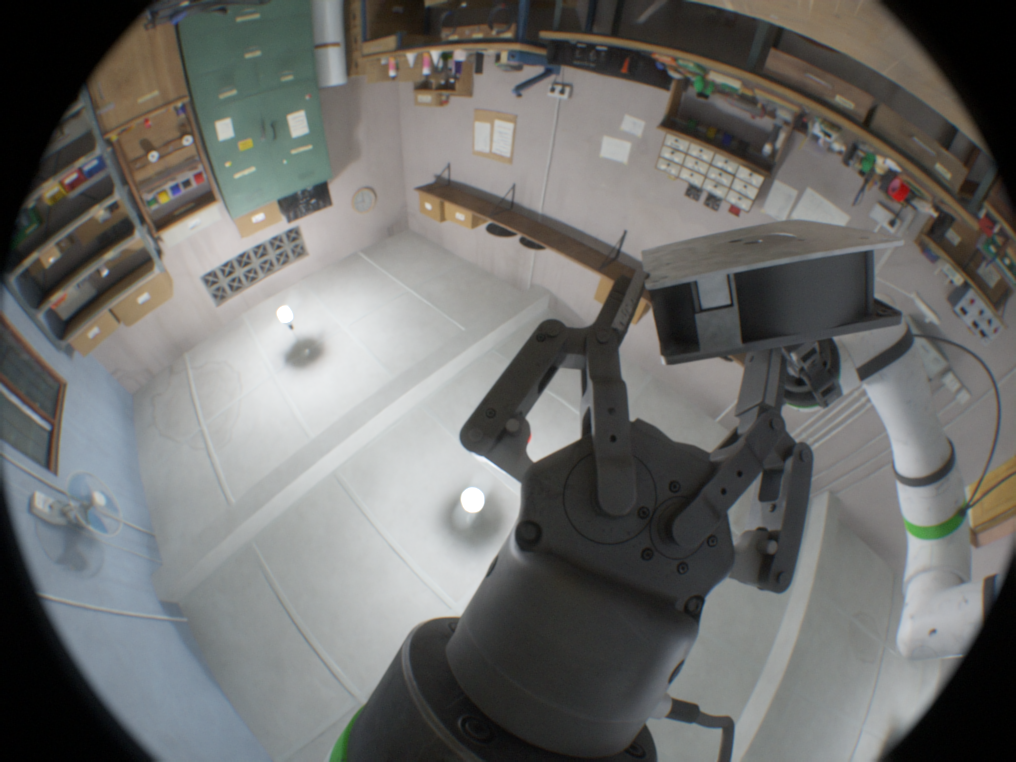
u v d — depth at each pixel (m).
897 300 1.095
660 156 1.521
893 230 0.927
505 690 0.059
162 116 1.099
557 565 0.077
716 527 0.090
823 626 1.463
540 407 2.560
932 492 0.219
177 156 1.419
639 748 0.058
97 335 1.302
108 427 1.414
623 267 2.363
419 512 1.953
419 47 1.452
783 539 0.085
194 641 1.060
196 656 0.978
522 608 0.071
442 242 3.863
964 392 0.855
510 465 0.110
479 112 2.320
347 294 3.191
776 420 0.100
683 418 2.633
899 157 0.480
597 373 0.113
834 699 1.042
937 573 0.176
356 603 1.534
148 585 1.016
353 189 3.134
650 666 0.058
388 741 0.050
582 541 0.093
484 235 3.303
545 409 2.554
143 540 1.226
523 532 0.096
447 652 0.078
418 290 3.315
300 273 3.250
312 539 1.719
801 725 0.984
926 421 0.230
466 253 3.685
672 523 0.086
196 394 2.196
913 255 0.905
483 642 0.071
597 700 0.054
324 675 1.216
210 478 1.790
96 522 0.742
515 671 0.061
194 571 1.250
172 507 1.564
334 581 1.588
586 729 0.051
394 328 2.934
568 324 3.205
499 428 0.107
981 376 0.738
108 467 1.221
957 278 0.663
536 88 1.893
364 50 1.669
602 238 2.426
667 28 1.107
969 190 0.422
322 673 1.221
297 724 0.971
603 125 1.814
